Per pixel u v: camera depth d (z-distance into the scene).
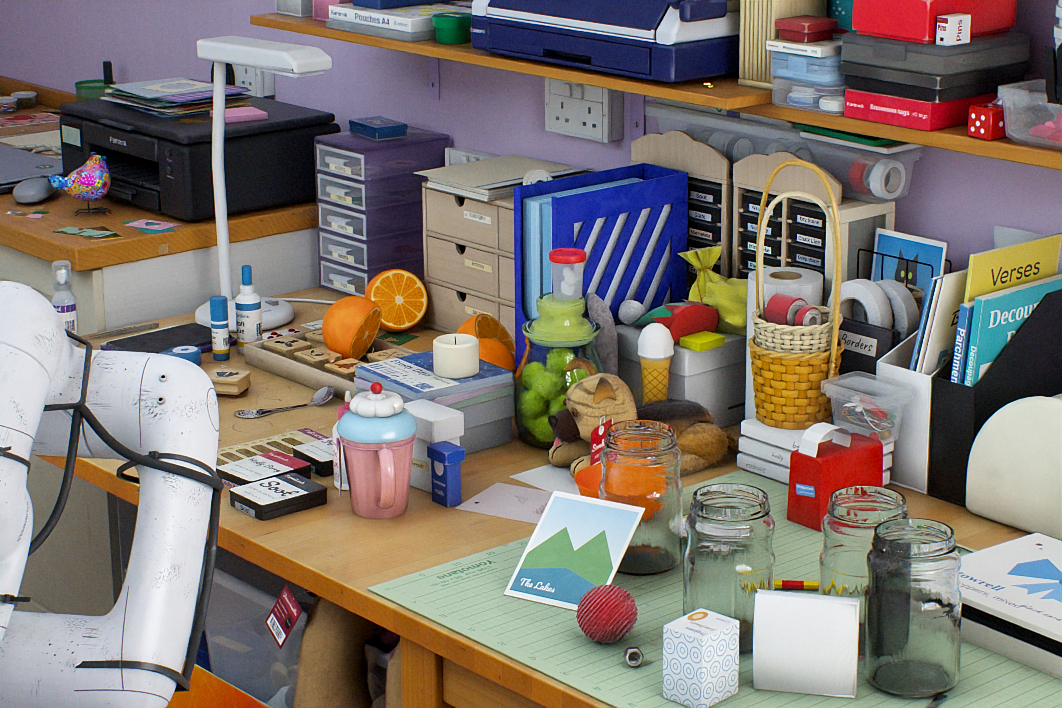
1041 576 2.413
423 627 2.435
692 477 2.878
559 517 2.539
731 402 3.070
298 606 2.720
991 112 2.625
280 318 3.576
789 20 2.847
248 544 2.684
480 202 3.411
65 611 3.907
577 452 2.913
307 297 3.759
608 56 3.000
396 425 2.707
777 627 2.223
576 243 3.047
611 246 3.101
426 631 2.432
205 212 3.715
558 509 2.547
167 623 1.565
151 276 3.658
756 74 2.918
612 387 2.838
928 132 2.704
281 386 3.274
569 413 2.871
